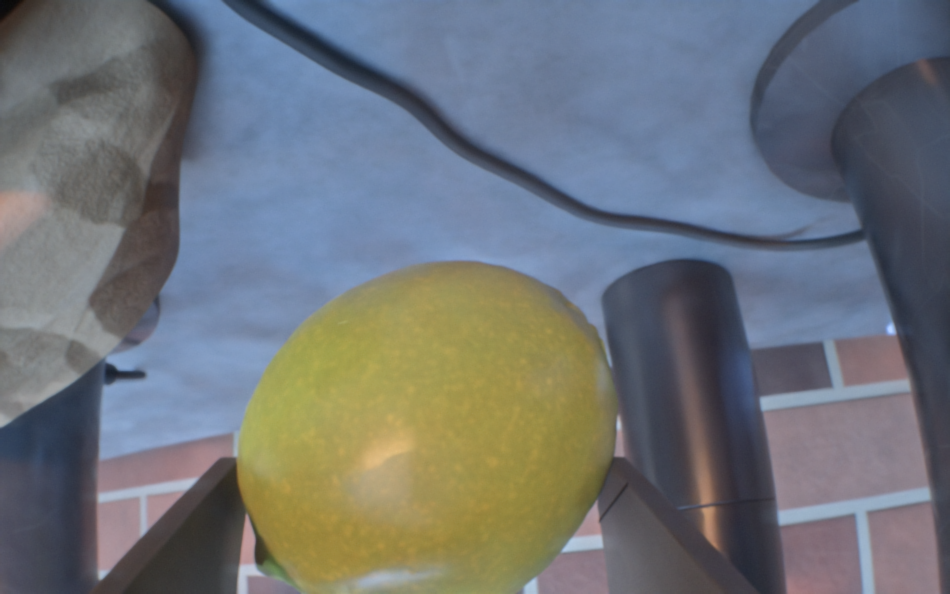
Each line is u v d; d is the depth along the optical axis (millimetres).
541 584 373
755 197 166
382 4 94
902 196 94
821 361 339
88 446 178
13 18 54
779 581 192
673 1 92
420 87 120
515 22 101
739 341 207
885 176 98
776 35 97
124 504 490
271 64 106
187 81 95
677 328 206
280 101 118
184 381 298
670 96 123
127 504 488
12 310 92
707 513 193
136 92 85
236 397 335
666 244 199
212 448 466
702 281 207
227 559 96
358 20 97
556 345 84
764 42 100
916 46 79
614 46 107
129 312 126
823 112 109
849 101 101
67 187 85
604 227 187
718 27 98
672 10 94
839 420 330
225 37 95
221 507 94
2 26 51
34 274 91
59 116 81
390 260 201
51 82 81
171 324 229
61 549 160
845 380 332
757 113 119
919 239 92
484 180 159
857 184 110
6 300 89
